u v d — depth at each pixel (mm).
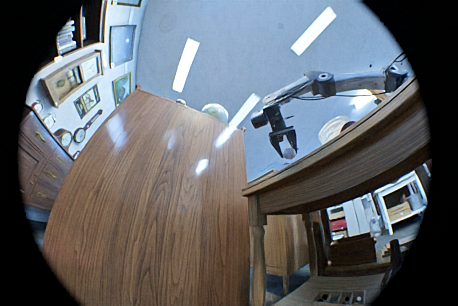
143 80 2148
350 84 236
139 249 301
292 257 598
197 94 2585
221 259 425
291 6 907
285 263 557
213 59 1907
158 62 1858
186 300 261
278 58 1780
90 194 286
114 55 1046
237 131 972
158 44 1543
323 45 1321
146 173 462
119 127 477
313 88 346
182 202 486
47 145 329
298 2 810
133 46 1274
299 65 1810
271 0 897
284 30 1305
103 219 279
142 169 460
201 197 543
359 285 152
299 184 341
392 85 121
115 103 1719
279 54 1709
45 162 324
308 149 4146
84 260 160
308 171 321
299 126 3233
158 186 465
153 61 1820
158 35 1395
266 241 774
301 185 333
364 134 168
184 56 1777
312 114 2799
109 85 1329
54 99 413
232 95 2600
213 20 1278
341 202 487
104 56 824
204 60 1920
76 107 821
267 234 796
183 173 560
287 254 595
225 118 1122
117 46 981
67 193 223
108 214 299
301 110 2752
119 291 171
